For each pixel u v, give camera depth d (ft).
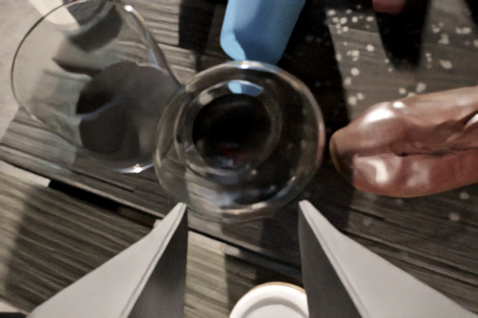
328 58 1.163
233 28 1.054
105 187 1.161
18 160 1.246
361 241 0.986
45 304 0.284
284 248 1.014
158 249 0.362
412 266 0.947
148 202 1.122
